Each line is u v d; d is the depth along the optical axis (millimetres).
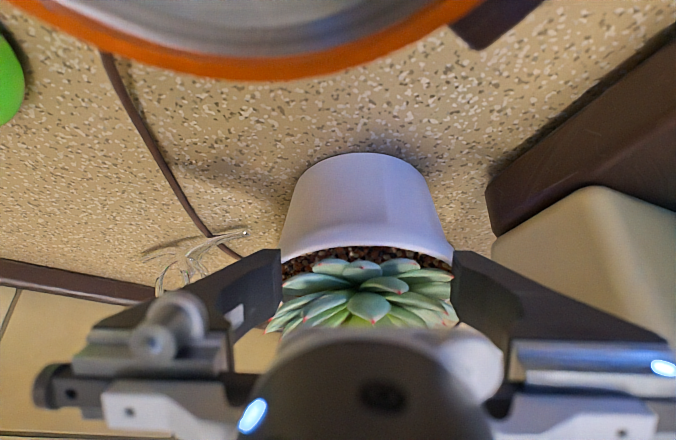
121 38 102
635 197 193
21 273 353
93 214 290
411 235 190
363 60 105
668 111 153
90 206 282
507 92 191
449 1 91
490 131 213
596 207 172
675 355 107
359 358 78
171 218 293
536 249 194
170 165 242
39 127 216
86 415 117
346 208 201
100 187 262
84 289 372
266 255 185
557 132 198
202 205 278
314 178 227
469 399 79
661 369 103
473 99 195
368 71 182
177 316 110
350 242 184
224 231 299
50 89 194
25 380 331
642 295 151
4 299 347
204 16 103
